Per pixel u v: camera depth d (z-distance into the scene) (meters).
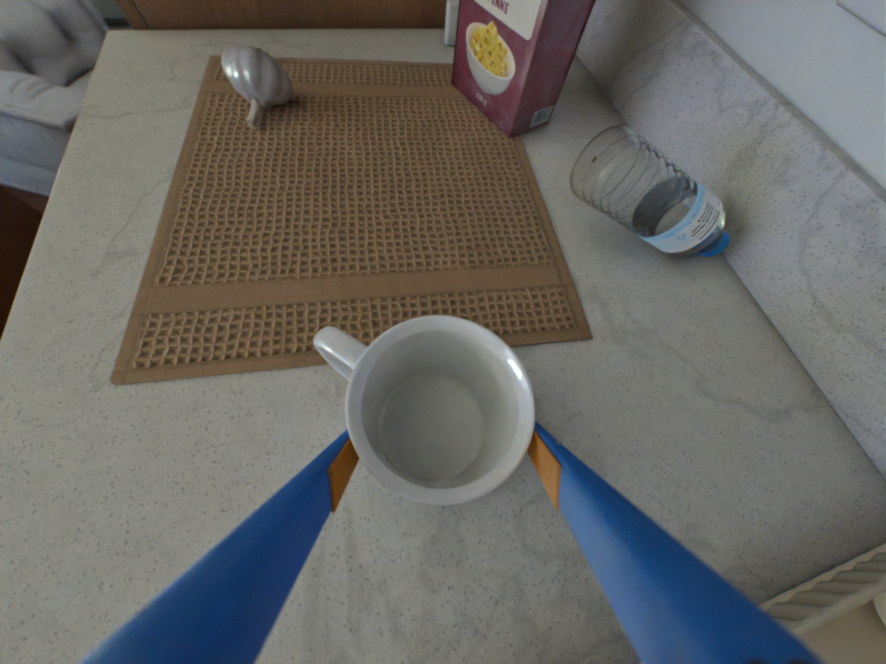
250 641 0.062
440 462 0.201
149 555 0.174
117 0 0.358
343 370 0.195
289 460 0.200
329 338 0.150
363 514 0.192
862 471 0.233
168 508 0.183
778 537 0.208
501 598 0.181
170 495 0.186
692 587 0.059
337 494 0.111
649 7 0.335
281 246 0.263
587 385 0.241
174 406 0.207
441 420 0.212
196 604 0.056
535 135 0.364
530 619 0.178
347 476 0.123
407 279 0.262
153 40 0.372
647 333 0.265
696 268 0.302
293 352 0.226
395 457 0.199
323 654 0.164
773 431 0.239
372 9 0.416
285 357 0.224
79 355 0.214
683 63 0.313
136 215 0.266
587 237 0.305
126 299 0.234
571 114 0.389
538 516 0.200
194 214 0.269
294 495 0.089
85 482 0.185
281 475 0.196
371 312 0.246
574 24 0.279
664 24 0.323
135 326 0.224
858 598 0.161
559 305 0.265
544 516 0.200
